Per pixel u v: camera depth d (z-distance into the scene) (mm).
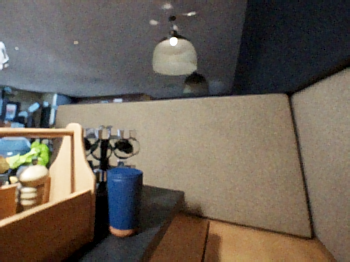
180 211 998
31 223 232
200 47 3540
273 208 799
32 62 5766
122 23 2772
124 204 344
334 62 462
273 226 785
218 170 952
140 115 1268
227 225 868
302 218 741
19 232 217
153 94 8905
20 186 283
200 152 1018
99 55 4079
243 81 3469
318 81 634
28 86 9653
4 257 198
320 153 632
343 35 599
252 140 910
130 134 553
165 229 399
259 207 826
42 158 771
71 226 289
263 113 920
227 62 4312
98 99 12169
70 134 393
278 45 1282
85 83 8611
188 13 2472
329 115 561
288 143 833
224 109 1020
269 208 807
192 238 767
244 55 2968
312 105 673
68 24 2808
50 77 7633
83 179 358
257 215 823
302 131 775
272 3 1286
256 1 1729
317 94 633
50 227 256
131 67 4878
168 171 1079
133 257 282
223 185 923
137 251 297
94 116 1465
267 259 627
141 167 1166
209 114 1051
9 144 2104
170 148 1106
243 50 3009
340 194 530
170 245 724
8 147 2073
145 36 3169
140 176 372
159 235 363
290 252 658
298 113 810
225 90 7645
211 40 3232
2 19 2649
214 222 898
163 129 1159
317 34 762
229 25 2720
